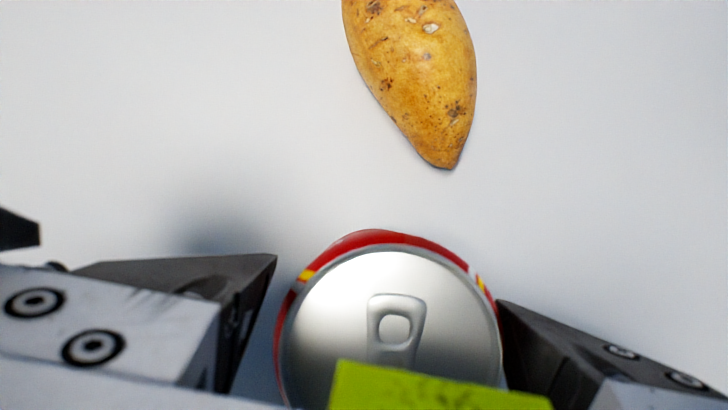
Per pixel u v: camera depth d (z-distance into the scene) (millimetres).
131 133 242
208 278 106
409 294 130
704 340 247
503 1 248
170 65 243
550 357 108
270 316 242
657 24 250
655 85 249
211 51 244
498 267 245
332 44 245
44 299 75
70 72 242
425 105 203
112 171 241
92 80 242
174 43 243
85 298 78
